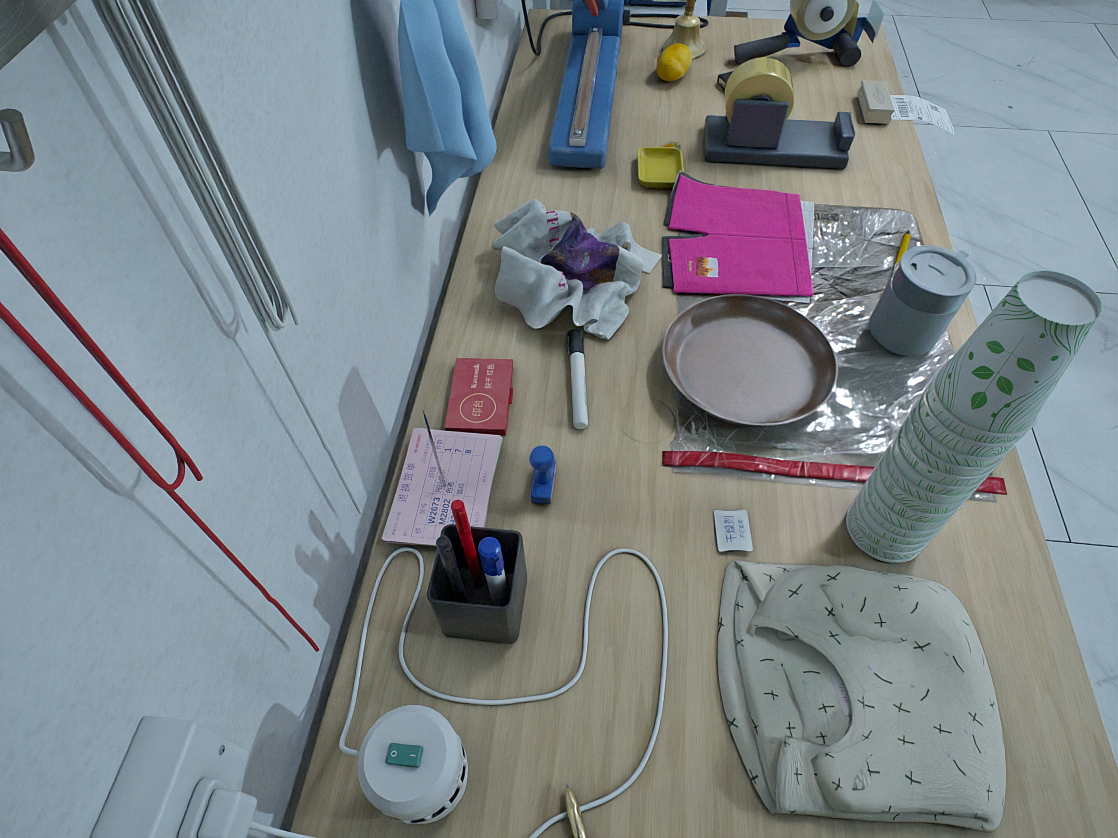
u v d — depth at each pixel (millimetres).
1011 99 2557
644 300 941
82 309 340
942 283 798
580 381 841
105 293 354
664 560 723
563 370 872
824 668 652
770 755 611
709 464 782
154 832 378
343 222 642
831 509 755
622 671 659
